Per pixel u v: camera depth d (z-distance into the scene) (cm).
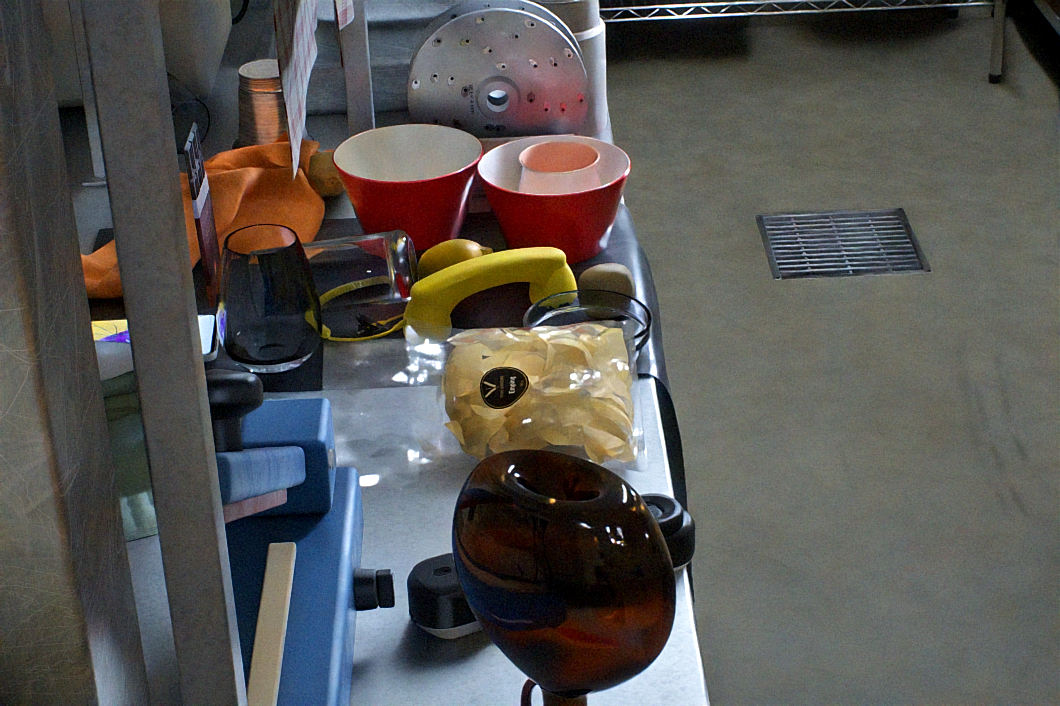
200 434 84.1
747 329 365.3
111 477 81.0
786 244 397.5
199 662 89.5
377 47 236.7
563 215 180.0
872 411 338.0
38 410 70.5
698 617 288.9
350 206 197.7
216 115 220.3
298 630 125.9
